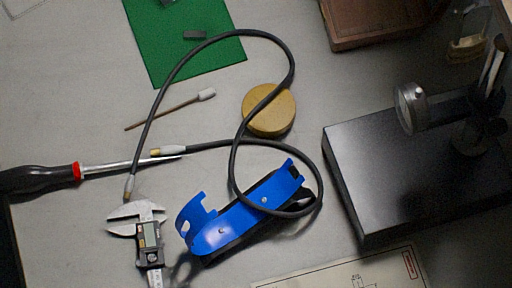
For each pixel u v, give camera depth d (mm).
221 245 1533
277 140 1613
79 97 1641
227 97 1639
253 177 1591
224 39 1672
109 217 1561
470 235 1556
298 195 1536
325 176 1591
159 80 1647
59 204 1577
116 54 1667
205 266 1536
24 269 1541
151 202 1571
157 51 1665
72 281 1534
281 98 1612
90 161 1602
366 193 1525
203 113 1630
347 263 1540
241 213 1543
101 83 1649
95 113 1631
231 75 1653
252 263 1543
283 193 1531
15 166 1600
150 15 1689
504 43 1328
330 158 1572
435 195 1523
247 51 1668
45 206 1576
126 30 1683
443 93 1581
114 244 1554
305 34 1678
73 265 1543
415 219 1510
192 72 1652
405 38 1675
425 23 1684
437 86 1644
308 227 1562
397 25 1655
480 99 1428
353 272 1535
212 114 1629
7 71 1657
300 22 1686
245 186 1586
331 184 1586
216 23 1683
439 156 1545
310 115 1627
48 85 1648
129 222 1566
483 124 1481
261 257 1546
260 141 1605
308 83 1647
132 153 1606
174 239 1556
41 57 1666
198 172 1594
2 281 2480
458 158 1543
